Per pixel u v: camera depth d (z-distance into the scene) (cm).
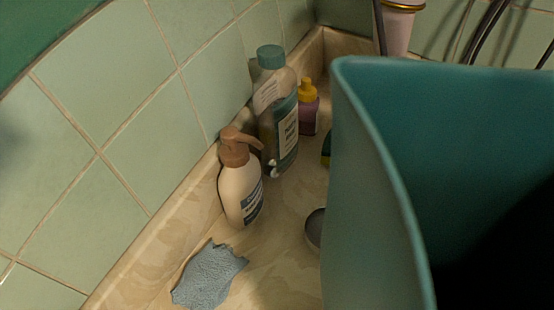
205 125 26.6
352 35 23.6
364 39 22.5
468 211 9.1
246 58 24.2
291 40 26.6
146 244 29.7
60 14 11.9
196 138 27.0
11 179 17.4
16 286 22.9
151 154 24.4
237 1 18.1
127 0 13.6
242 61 23.9
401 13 11.6
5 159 16.3
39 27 11.8
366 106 7.5
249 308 31.5
